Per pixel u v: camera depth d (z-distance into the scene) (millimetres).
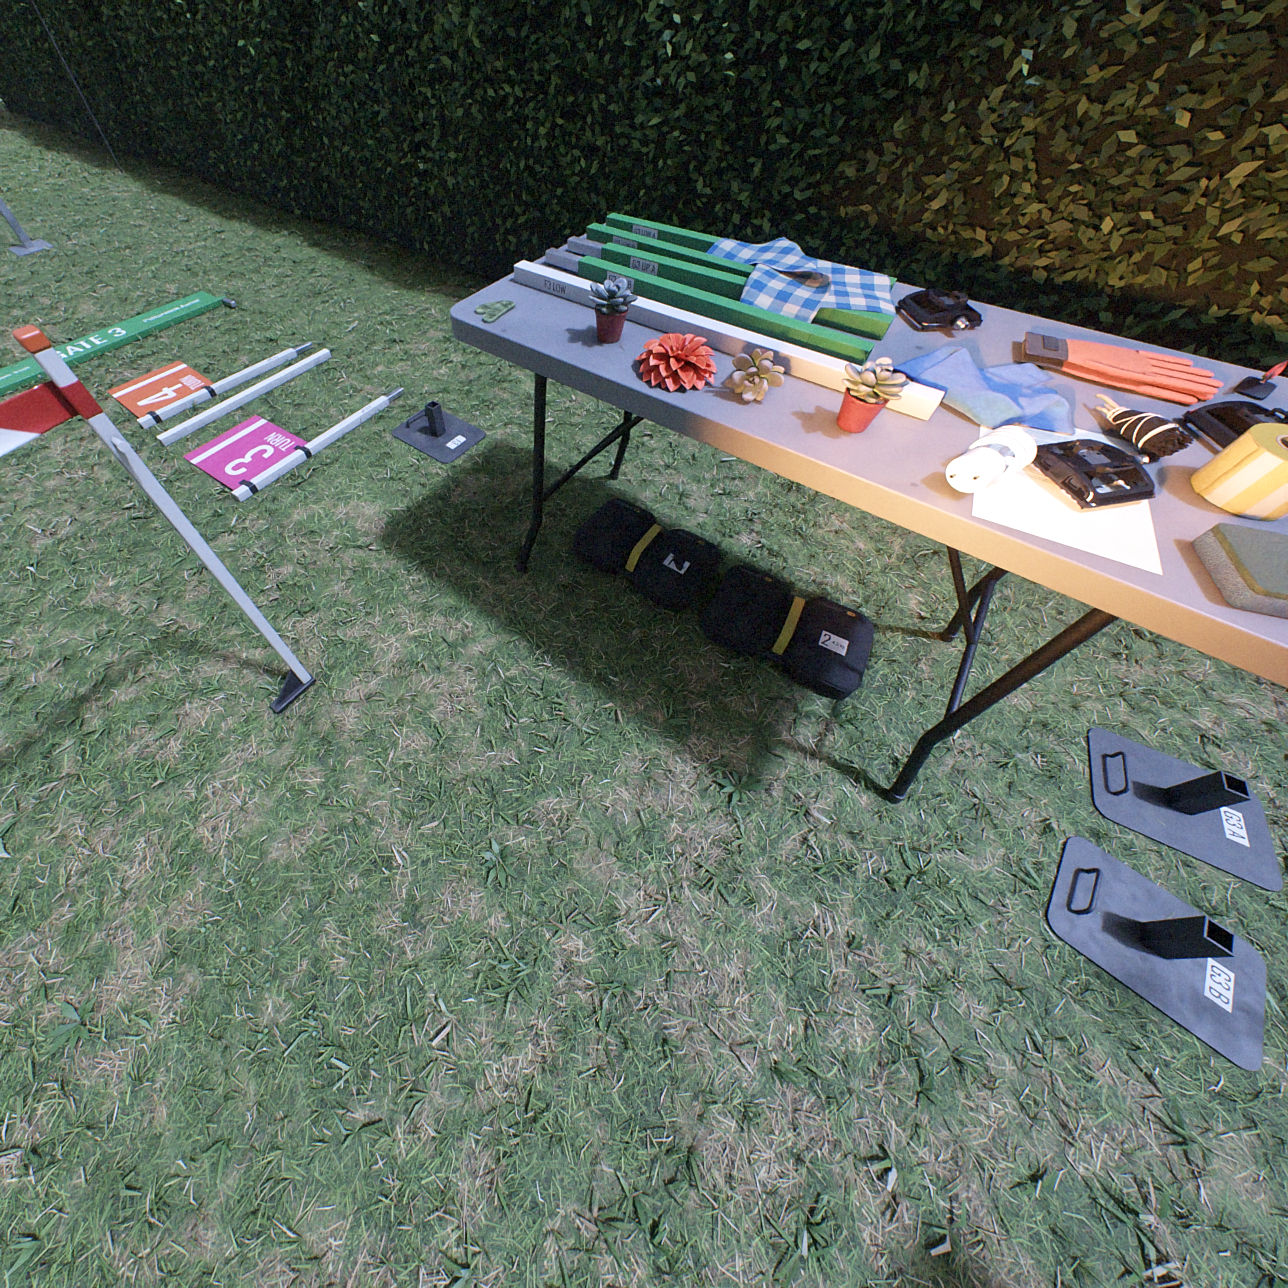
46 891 1020
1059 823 1072
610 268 986
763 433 714
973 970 926
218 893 1014
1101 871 984
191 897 1011
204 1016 900
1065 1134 800
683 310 938
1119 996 901
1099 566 562
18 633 1395
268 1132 813
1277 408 671
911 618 1388
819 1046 866
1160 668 1288
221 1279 725
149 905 1003
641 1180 777
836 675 1221
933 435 707
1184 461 667
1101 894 990
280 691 1280
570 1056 862
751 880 1016
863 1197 764
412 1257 735
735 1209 758
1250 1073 839
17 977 935
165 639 1377
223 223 3298
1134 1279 709
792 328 838
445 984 923
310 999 912
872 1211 755
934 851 1033
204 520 1651
